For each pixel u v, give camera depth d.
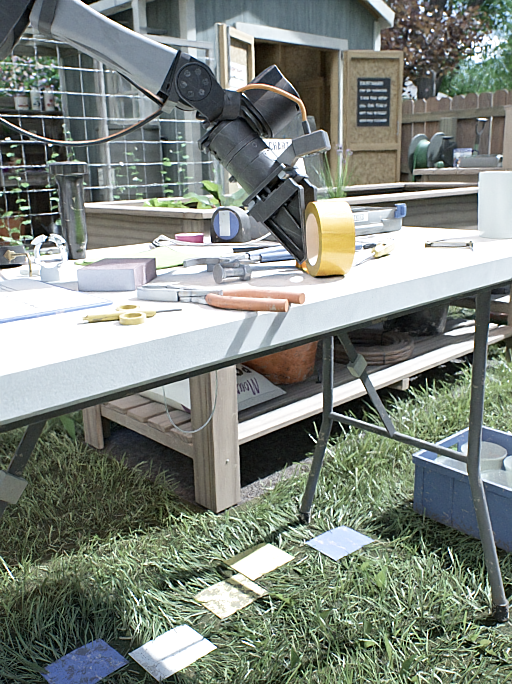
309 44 6.195
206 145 0.872
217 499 1.735
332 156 6.822
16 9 0.756
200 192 5.617
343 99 6.575
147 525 1.695
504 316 3.702
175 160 5.711
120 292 0.771
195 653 1.241
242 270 0.822
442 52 10.394
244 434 1.816
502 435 1.804
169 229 1.685
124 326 0.604
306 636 1.280
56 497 1.778
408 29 10.900
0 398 0.484
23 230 6.337
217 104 0.837
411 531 1.633
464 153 3.389
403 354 2.427
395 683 1.118
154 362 0.575
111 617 1.329
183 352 0.595
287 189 0.817
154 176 5.492
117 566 1.523
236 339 0.637
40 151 6.726
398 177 6.885
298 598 1.393
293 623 1.257
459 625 1.298
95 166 6.664
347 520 1.677
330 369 1.515
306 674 1.176
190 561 1.522
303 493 1.836
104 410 2.126
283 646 1.255
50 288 0.786
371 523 1.674
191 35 5.291
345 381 2.249
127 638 1.282
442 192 2.202
